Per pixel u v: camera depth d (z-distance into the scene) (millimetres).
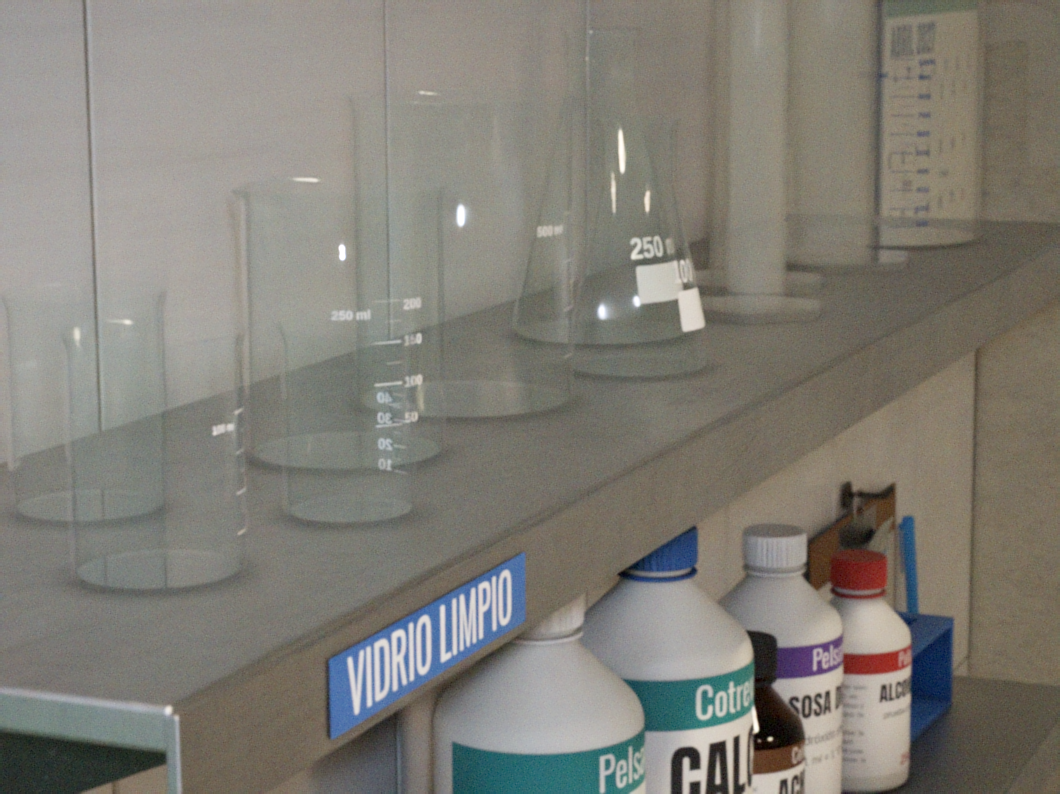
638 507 870
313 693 654
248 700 622
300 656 646
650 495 880
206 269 1011
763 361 1085
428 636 715
